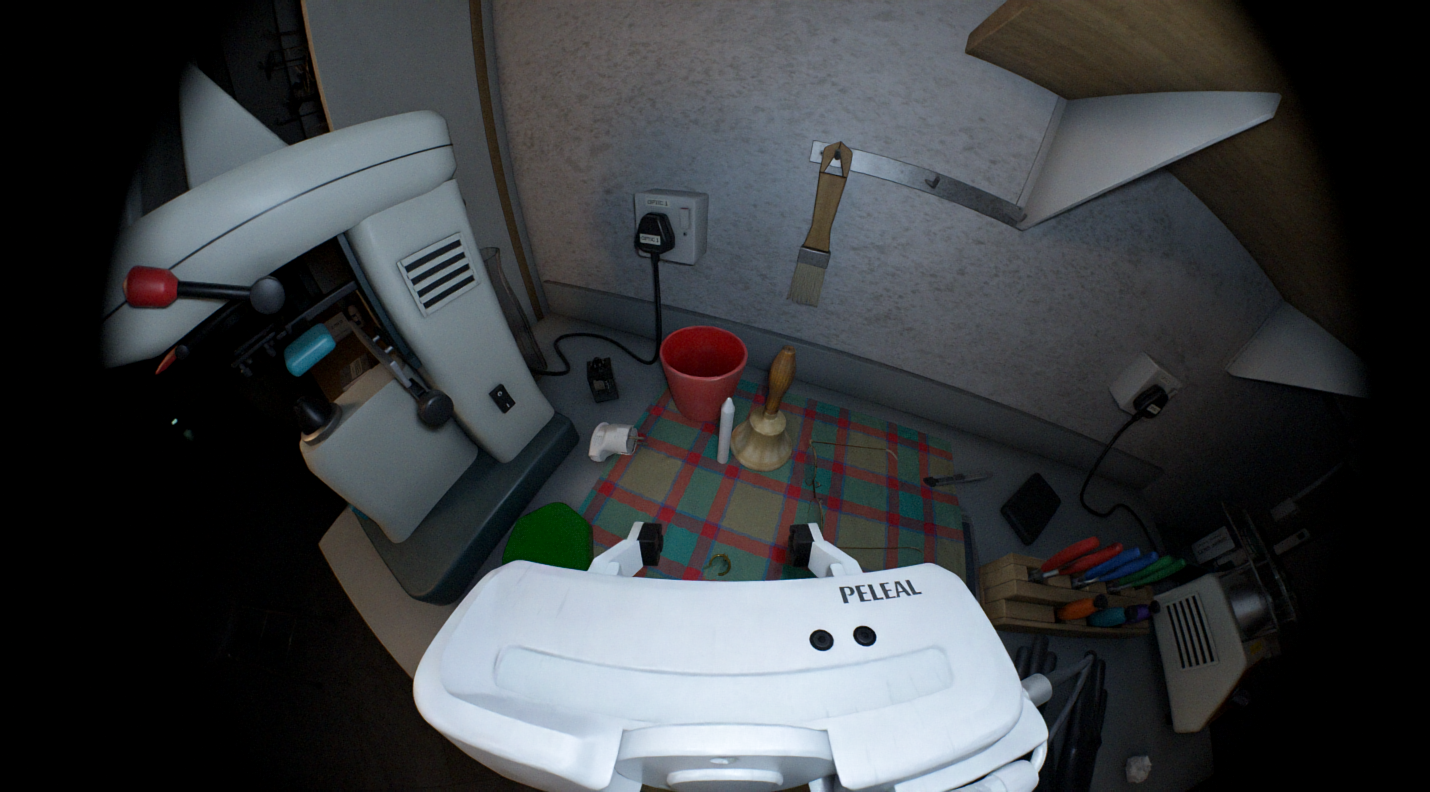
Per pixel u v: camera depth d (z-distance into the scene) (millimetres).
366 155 77
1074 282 243
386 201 102
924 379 407
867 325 395
